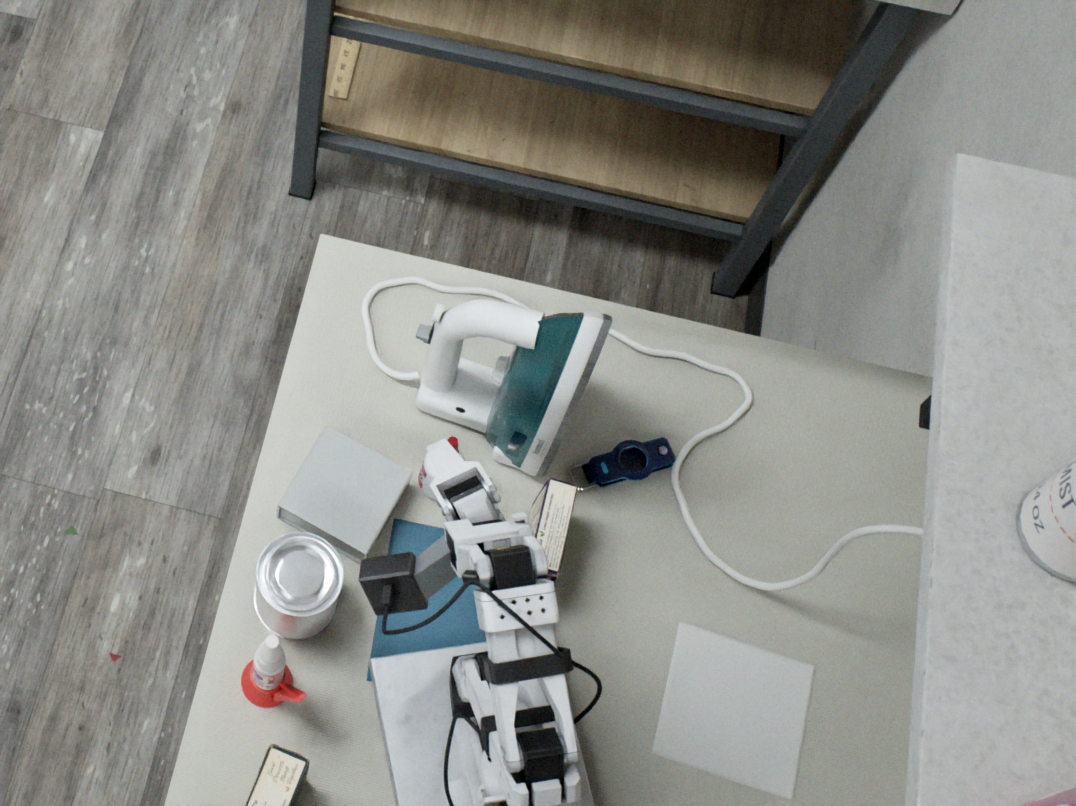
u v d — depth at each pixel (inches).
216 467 97.38
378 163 107.58
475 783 53.53
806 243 91.44
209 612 93.17
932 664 39.42
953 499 41.43
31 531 95.45
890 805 54.63
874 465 60.42
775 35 88.80
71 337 101.47
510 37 88.70
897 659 56.97
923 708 38.94
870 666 56.85
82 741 89.71
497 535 48.24
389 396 61.71
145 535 95.35
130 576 94.17
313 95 95.45
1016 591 40.29
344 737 55.66
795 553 58.80
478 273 64.44
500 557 46.95
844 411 61.45
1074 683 39.21
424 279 63.83
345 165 107.50
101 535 95.35
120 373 100.30
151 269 103.77
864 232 80.08
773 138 99.85
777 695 56.34
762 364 62.39
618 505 59.65
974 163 46.22
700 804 54.63
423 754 54.79
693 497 59.81
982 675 39.30
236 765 55.21
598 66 88.24
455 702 51.90
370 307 63.51
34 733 89.91
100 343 101.27
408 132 100.01
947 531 41.03
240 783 54.93
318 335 62.92
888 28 77.37
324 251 64.79
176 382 100.02
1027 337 43.61
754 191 98.05
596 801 54.67
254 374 100.29
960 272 44.55
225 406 99.26
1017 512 41.15
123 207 105.94
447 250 104.46
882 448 60.74
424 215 105.70
